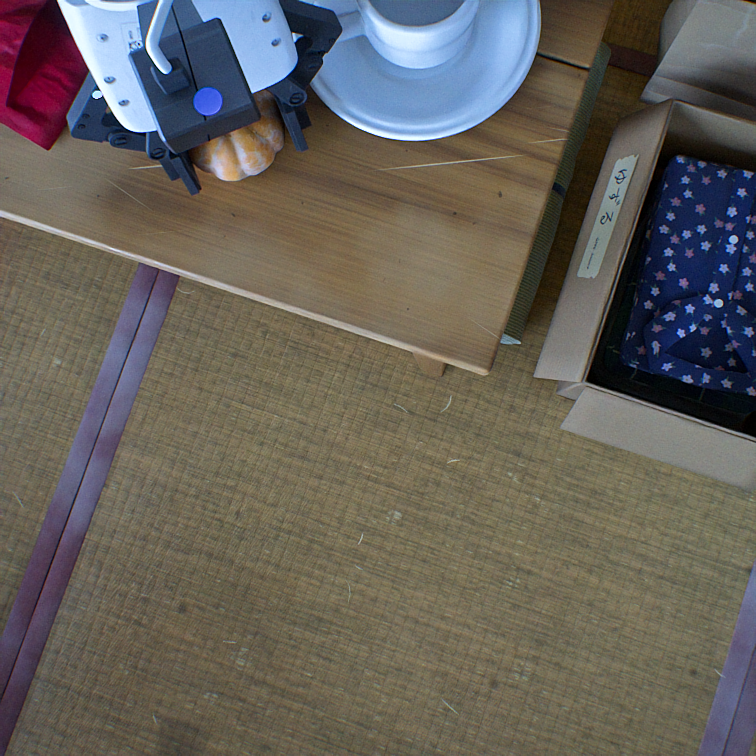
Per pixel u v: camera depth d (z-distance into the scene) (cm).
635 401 106.0
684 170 114.6
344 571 128.2
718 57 114.2
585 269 113.7
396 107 60.9
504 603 126.8
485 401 129.7
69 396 132.2
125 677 128.0
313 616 127.8
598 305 107.9
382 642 127.0
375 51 61.5
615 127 120.0
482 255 60.8
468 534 128.0
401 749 125.4
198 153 58.7
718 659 124.8
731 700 124.1
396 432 129.9
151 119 52.4
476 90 60.5
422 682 126.2
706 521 126.7
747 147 114.8
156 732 127.0
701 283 112.4
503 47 60.8
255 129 58.2
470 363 60.2
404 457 129.5
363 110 60.0
